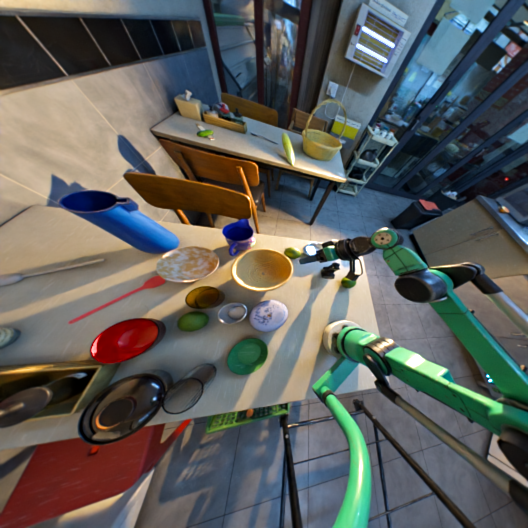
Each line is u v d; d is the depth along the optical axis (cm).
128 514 52.5
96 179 58.9
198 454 70.8
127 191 71.2
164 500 62.6
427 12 97.2
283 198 183.0
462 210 154.6
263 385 38.1
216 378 36.4
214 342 39.8
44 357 31.0
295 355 43.4
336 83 128.0
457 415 110.9
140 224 34.3
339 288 59.1
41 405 22.9
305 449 81.1
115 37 57.7
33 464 38.4
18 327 32.0
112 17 55.7
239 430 78.1
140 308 39.2
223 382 36.4
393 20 98.3
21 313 33.2
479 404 16.2
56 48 44.6
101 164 59.7
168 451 69.0
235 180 87.4
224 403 34.6
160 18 73.3
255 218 121.9
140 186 57.7
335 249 26.4
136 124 70.4
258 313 39.5
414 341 132.4
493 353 15.7
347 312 54.8
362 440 21.0
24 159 42.3
